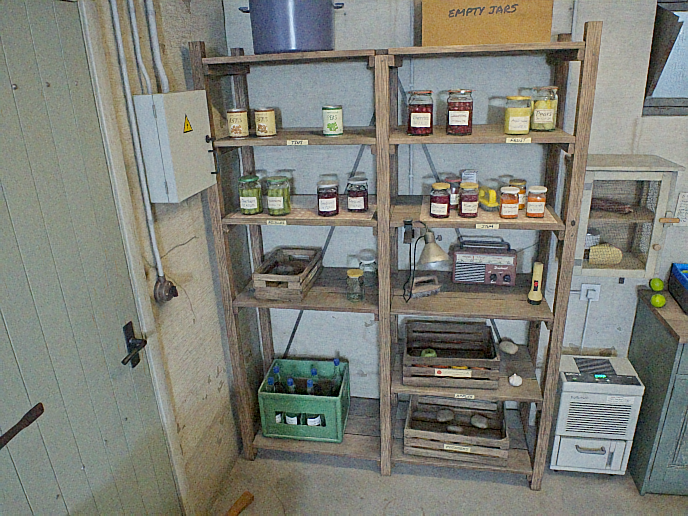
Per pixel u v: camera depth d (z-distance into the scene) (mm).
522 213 1874
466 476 2254
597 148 2031
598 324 2299
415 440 2208
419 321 2464
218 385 2181
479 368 2094
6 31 1038
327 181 1940
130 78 1487
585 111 1582
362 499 2156
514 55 1965
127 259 1503
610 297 2242
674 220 1797
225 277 2054
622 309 2252
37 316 1157
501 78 2005
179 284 1826
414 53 1620
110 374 1435
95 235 1357
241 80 2134
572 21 1872
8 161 1062
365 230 2347
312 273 2179
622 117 1970
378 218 1842
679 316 1932
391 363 2282
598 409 2050
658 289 2133
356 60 2085
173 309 1788
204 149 1746
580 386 2028
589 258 1931
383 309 1972
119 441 1481
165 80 1611
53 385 1211
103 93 1347
